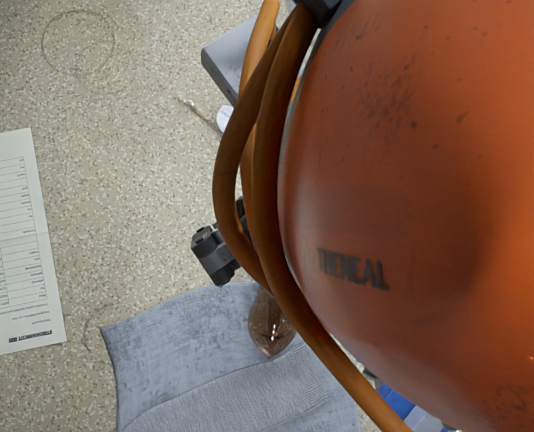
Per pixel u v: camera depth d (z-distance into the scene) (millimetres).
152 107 800
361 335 138
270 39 309
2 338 748
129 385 745
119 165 787
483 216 111
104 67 806
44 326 752
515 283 109
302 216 164
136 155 790
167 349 754
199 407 739
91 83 802
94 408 741
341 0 174
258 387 744
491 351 114
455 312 115
